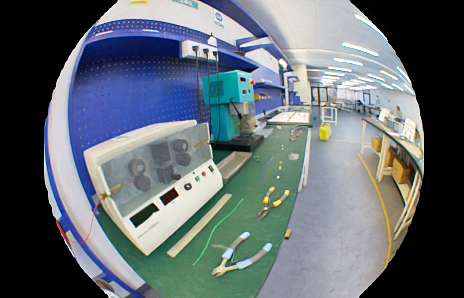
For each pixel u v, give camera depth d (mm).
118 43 344
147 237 305
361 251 731
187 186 450
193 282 244
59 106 235
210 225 433
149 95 740
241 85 908
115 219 331
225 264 298
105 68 444
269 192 547
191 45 605
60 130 282
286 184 604
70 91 270
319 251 958
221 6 728
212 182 556
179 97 947
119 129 605
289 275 821
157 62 733
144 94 709
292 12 1585
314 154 2901
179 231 408
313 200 1630
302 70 6125
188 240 374
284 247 1106
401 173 980
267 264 285
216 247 351
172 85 877
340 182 1844
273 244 342
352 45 2193
